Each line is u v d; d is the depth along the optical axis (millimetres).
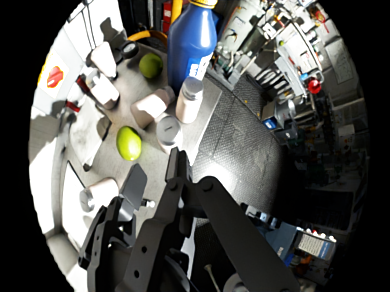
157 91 201
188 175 66
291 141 1377
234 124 1337
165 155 240
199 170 1160
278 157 1587
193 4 69
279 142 1629
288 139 1465
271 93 1591
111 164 198
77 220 126
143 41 1058
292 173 1754
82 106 163
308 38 283
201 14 82
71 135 135
